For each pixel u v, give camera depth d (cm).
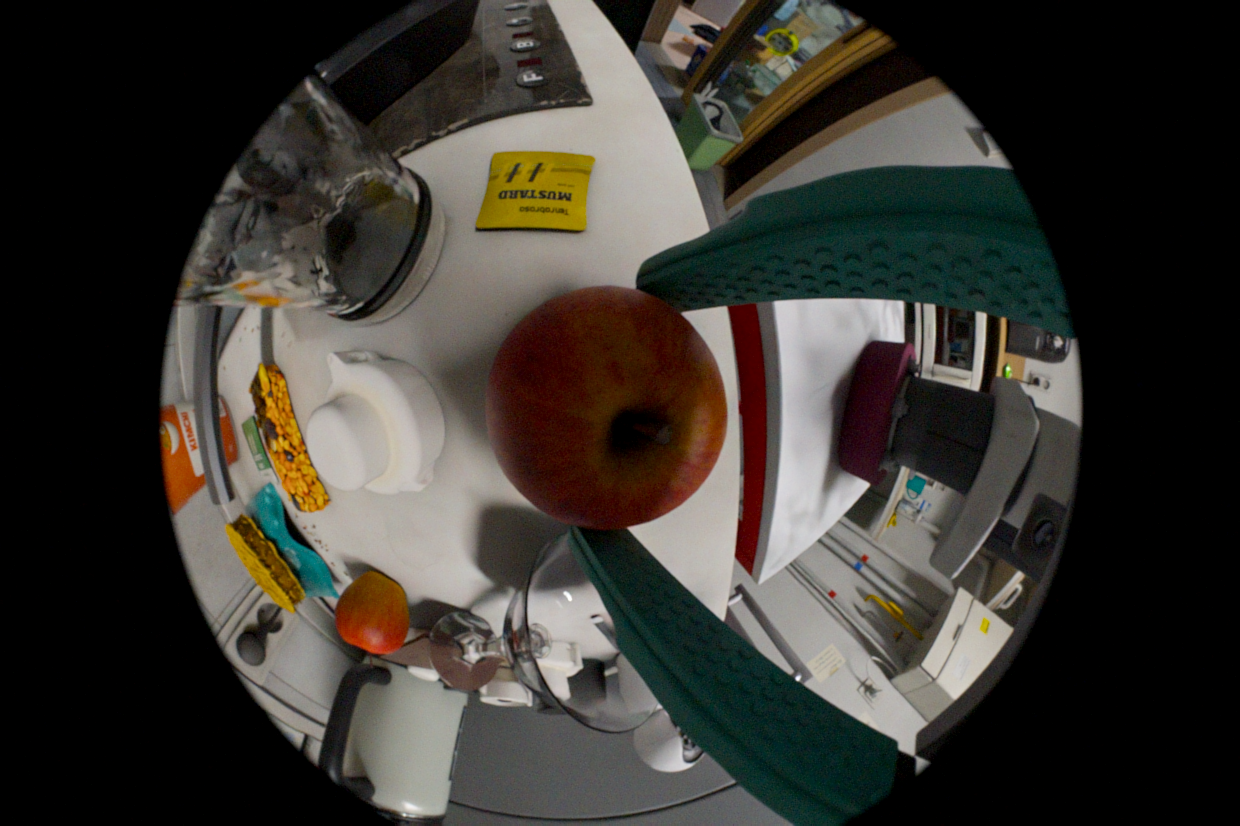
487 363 8.7
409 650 7.6
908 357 11.7
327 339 5.7
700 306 5.4
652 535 13.6
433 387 8.3
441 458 9.1
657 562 5.3
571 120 5.8
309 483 5.9
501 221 6.7
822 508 20.6
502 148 5.6
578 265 8.4
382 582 8.8
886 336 16.6
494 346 8.6
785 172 47.0
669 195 8.2
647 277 5.1
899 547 56.8
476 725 12.8
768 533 18.3
